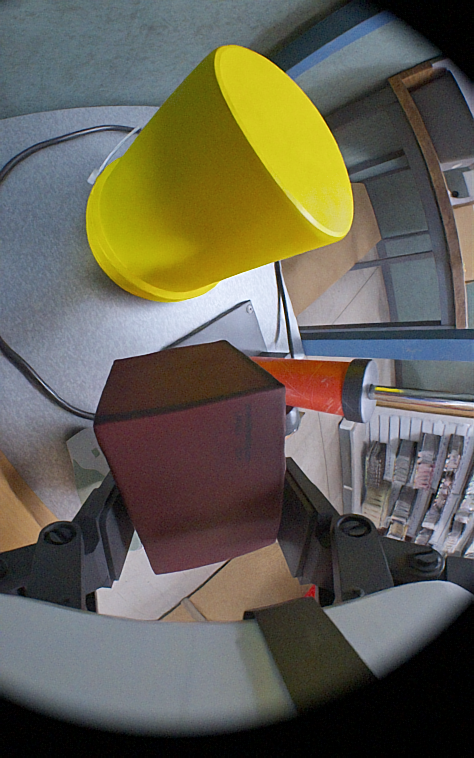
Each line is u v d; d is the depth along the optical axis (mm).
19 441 212
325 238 124
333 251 1227
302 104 124
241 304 347
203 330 310
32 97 187
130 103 272
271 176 97
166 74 231
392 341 303
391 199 2004
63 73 173
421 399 123
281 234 126
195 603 929
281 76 114
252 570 1008
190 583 999
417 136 293
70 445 214
